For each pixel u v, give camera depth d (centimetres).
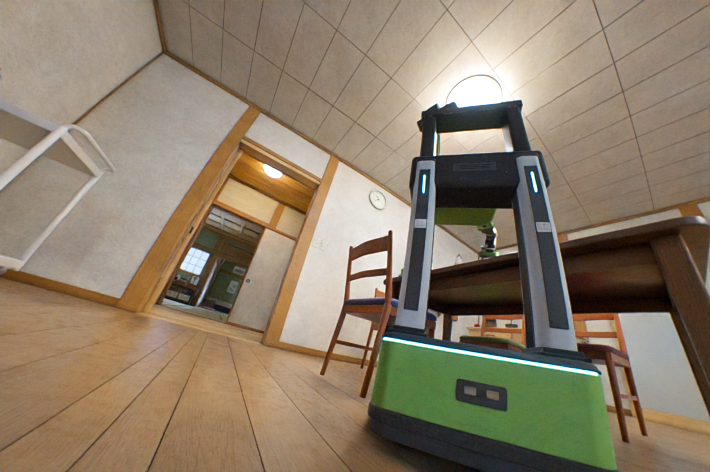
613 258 70.1
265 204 421.4
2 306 66.0
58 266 132.7
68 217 141.0
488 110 86.7
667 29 120.0
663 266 57.7
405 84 196.1
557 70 155.9
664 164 194.5
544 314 47.3
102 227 150.9
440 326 332.0
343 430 51.7
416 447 41.1
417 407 43.9
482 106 87.8
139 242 162.0
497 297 147.4
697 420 167.7
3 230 121.7
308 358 186.8
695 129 161.8
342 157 301.1
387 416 44.5
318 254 249.9
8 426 22.8
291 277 225.0
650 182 215.4
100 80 157.7
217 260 830.4
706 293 49.6
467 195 76.2
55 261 132.4
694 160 183.1
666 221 57.6
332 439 45.5
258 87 227.7
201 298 825.4
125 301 147.9
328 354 118.7
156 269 163.4
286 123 266.1
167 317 183.3
